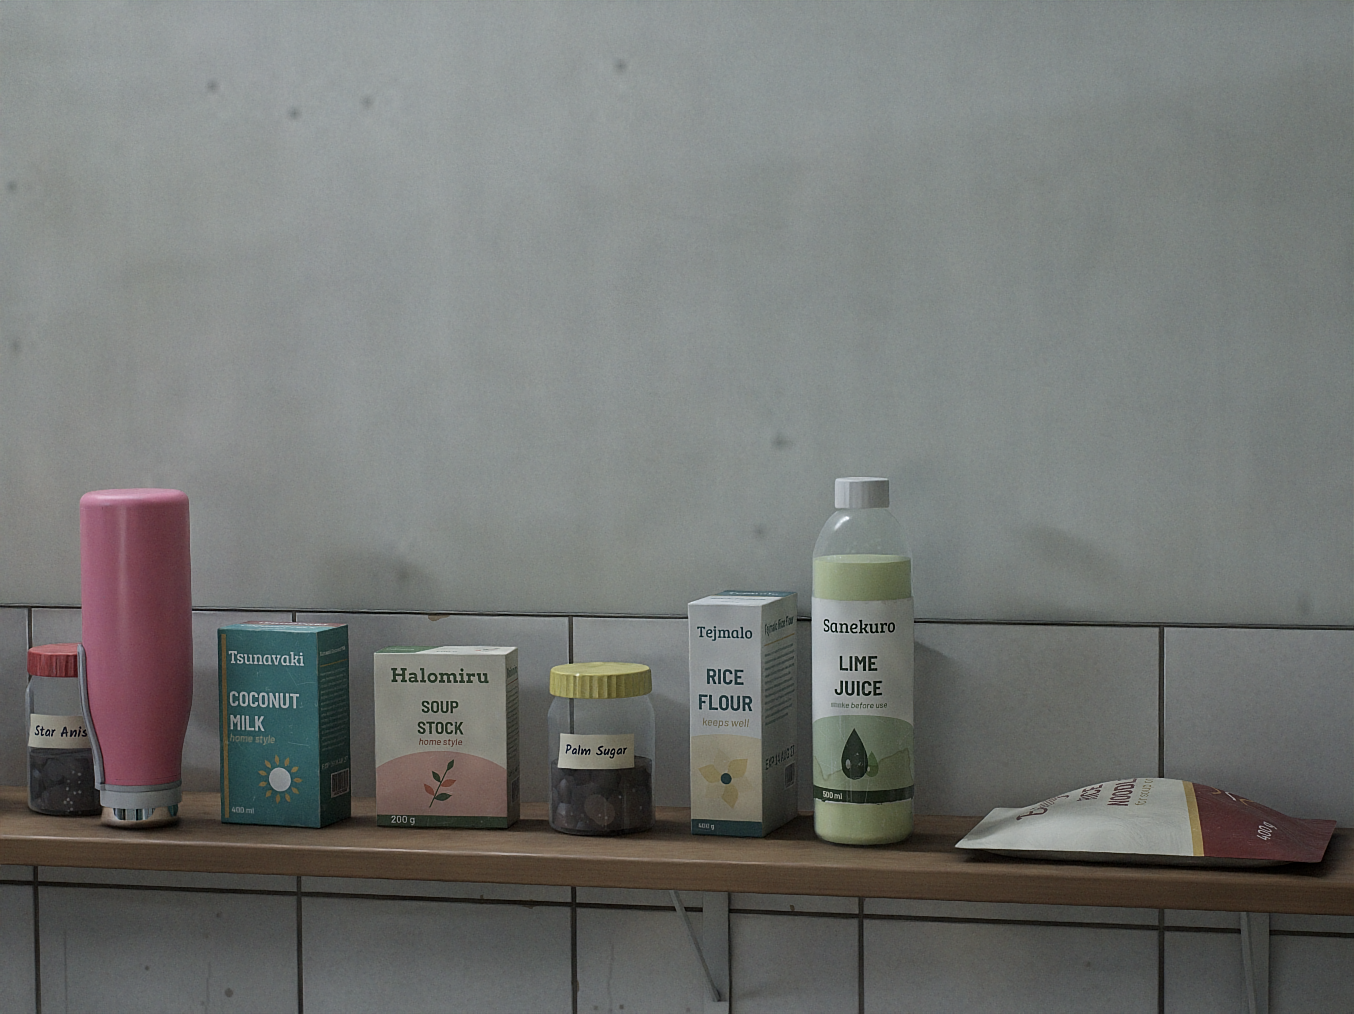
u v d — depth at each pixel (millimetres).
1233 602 2048
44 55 2218
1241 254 2031
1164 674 2054
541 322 2146
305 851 2000
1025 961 2089
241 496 2207
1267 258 2027
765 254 2105
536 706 2158
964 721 2088
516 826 2064
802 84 2091
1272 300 2028
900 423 2092
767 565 2120
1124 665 2060
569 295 2140
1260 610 2044
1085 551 2069
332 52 2168
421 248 2162
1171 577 2056
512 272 2148
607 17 2120
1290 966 2048
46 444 2239
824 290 2098
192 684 2082
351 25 2163
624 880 1951
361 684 2187
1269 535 2039
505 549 2163
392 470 2179
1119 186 2046
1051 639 2070
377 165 2166
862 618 1963
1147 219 2044
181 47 2194
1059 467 2069
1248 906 1860
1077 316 2059
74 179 2220
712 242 2113
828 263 2096
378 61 2160
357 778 2193
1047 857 1920
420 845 1998
